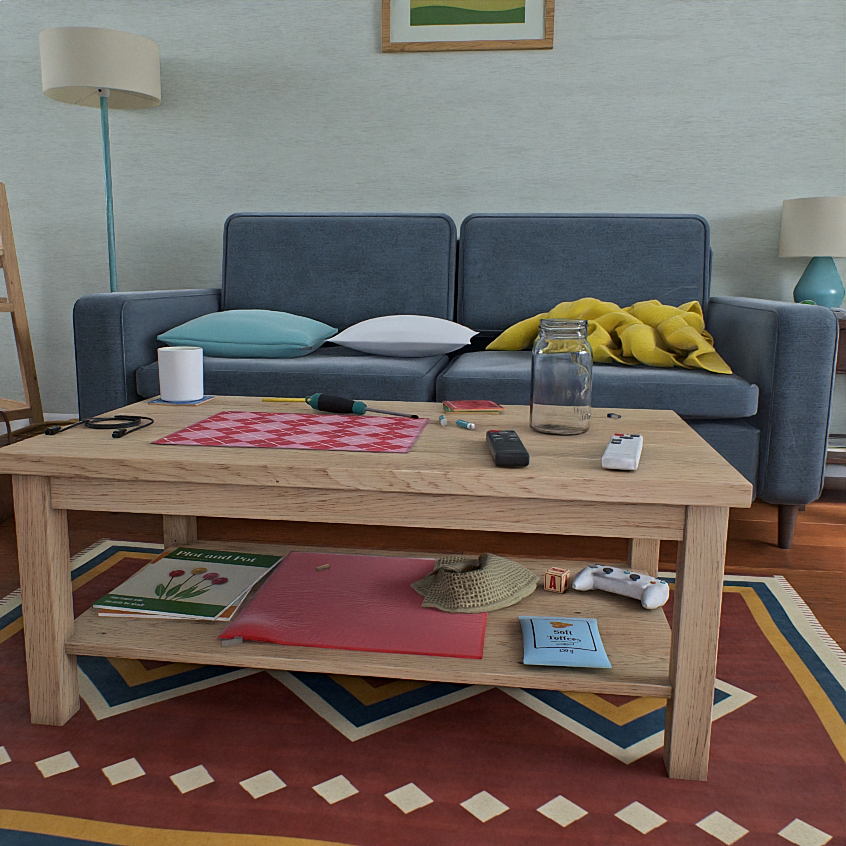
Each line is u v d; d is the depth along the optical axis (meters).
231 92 2.786
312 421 1.348
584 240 2.489
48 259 2.974
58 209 2.936
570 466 1.063
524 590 1.354
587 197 2.700
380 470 1.037
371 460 1.083
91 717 1.210
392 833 0.965
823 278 2.455
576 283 2.496
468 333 2.236
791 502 1.942
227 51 2.764
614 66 2.619
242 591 1.350
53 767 1.088
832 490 2.570
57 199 2.930
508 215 2.541
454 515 1.066
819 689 1.309
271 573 1.465
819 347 1.855
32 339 3.037
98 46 2.466
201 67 2.784
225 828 0.969
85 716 1.213
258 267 2.616
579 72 2.636
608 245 2.481
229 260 2.645
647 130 2.640
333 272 2.589
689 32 2.574
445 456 1.111
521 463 1.045
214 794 1.036
